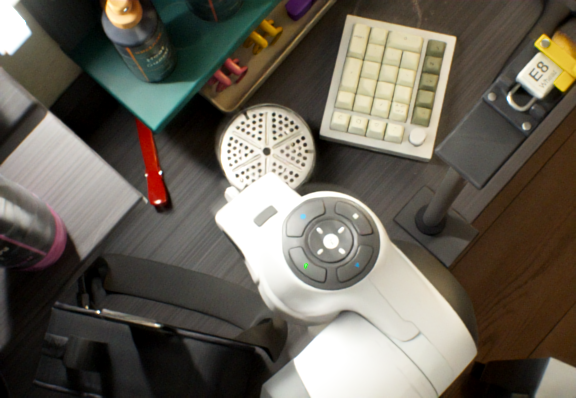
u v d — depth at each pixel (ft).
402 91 3.998
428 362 2.765
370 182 4.073
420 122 3.981
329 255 2.677
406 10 4.153
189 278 4.042
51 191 2.571
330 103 4.026
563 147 6.845
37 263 2.408
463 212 4.046
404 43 4.036
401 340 2.748
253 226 3.163
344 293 2.674
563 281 6.738
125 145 4.123
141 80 3.595
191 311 4.034
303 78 4.132
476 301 6.740
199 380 3.142
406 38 4.038
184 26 3.614
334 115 3.970
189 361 3.146
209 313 4.023
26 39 3.412
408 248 2.862
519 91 2.743
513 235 6.785
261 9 3.612
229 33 3.605
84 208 2.563
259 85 4.102
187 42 3.606
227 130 3.879
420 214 3.976
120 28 3.135
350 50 4.033
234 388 3.442
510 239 6.782
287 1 4.163
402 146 3.987
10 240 2.135
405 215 4.029
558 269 6.748
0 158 1.686
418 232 4.020
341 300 2.713
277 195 3.192
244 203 3.193
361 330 2.783
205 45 3.603
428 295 2.774
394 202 4.060
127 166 4.112
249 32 3.641
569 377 4.562
